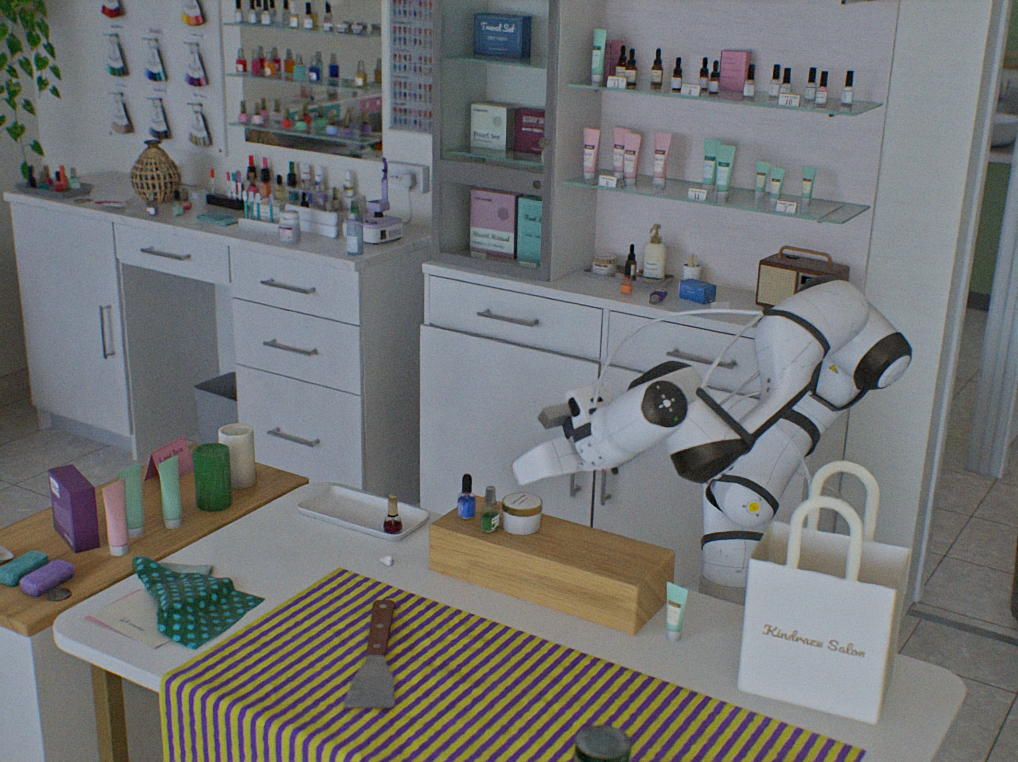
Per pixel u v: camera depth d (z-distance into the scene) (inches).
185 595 84.43
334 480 159.15
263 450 164.25
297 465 161.80
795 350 77.46
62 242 173.27
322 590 87.70
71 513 91.54
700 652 81.66
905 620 144.01
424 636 82.57
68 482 92.51
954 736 124.14
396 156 162.88
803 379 77.60
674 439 74.76
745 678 77.40
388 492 162.12
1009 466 184.47
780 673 76.39
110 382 176.20
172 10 174.64
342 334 151.76
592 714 75.13
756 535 90.86
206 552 92.41
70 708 88.43
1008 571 155.26
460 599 87.08
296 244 153.20
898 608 75.71
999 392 176.55
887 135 130.27
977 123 126.85
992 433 178.63
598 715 75.05
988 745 122.95
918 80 127.22
